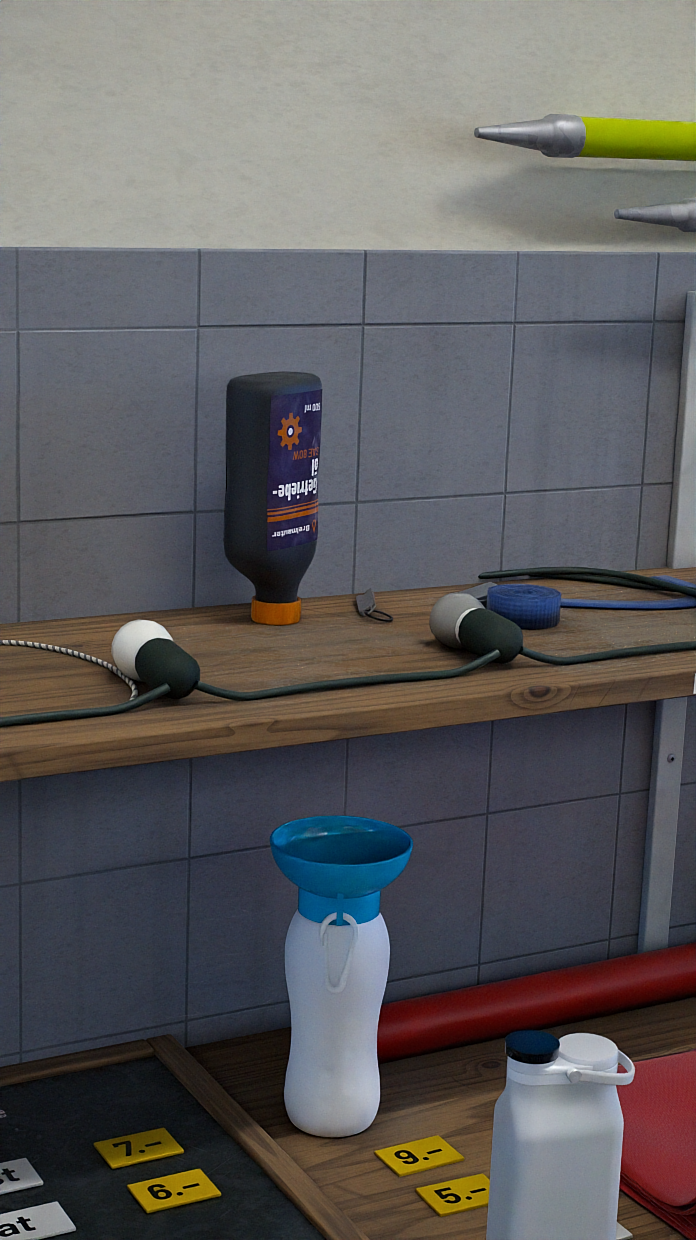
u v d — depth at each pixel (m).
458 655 1.500
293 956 1.542
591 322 1.752
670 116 1.752
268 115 1.569
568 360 1.749
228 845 1.696
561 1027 1.785
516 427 1.739
